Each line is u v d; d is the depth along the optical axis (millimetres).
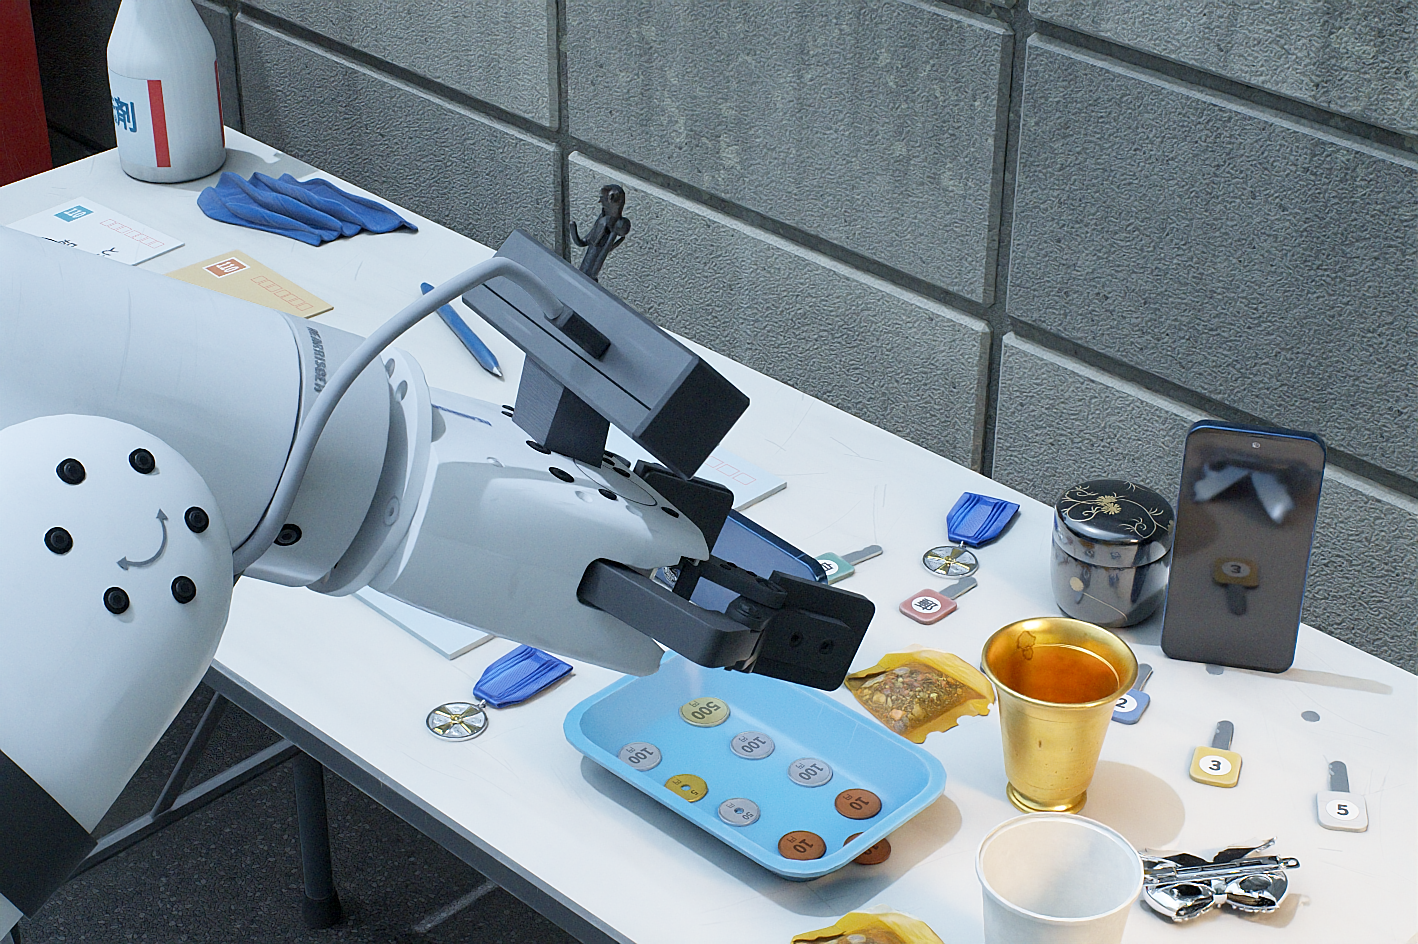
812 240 1659
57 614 544
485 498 690
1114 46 1422
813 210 1638
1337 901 1174
